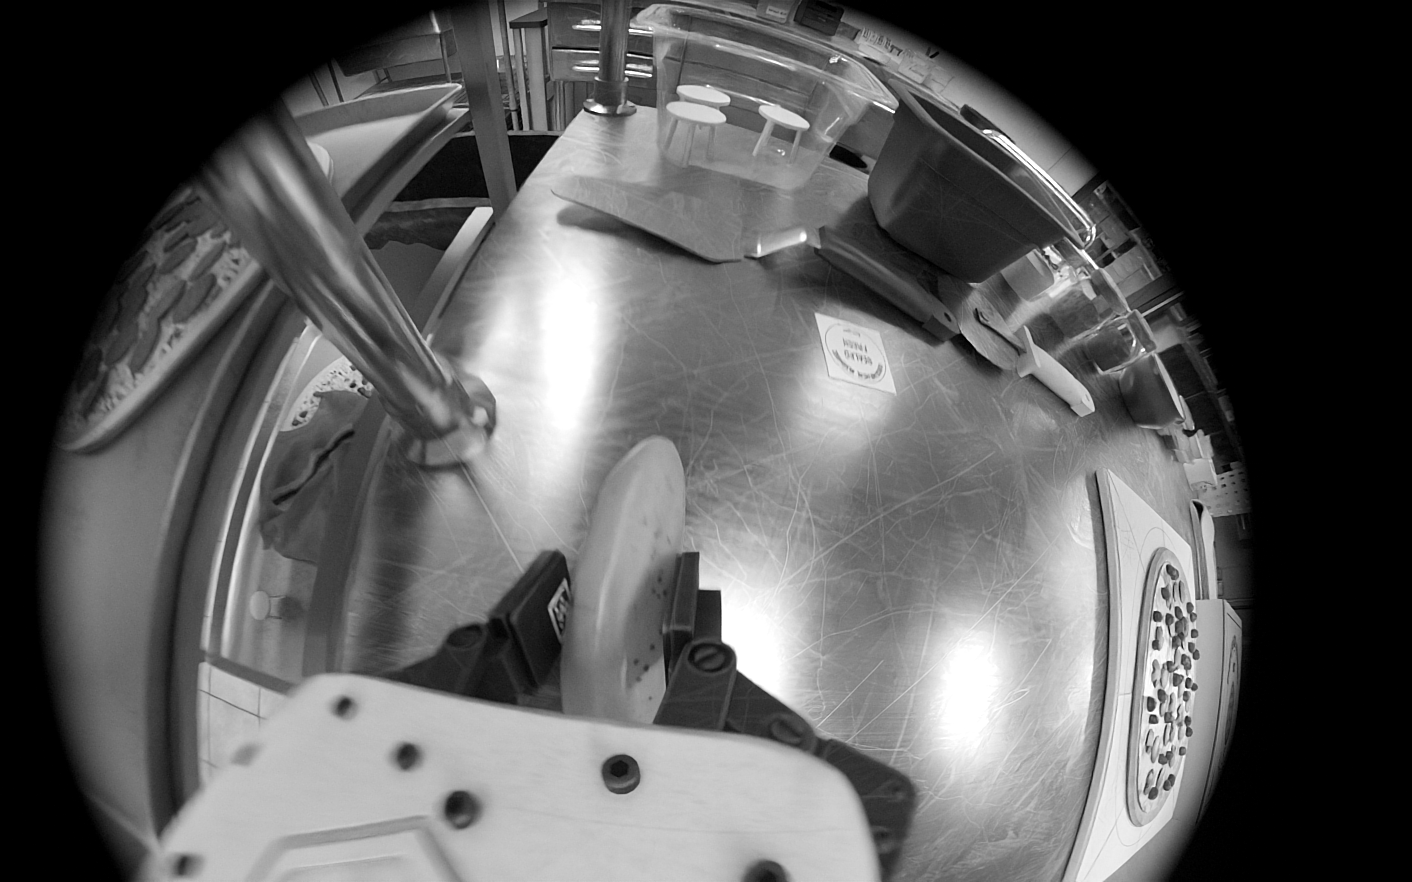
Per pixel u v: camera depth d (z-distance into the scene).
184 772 0.091
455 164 0.389
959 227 0.157
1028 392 0.202
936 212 0.154
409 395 0.104
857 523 0.160
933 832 0.148
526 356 0.150
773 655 0.147
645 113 0.193
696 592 0.093
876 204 0.190
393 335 0.080
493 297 0.152
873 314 0.182
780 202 0.189
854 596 0.155
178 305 0.104
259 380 0.119
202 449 0.106
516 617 0.088
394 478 0.136
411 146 0.150
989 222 0.141
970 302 0.192
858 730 0.148
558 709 0.135
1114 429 0.233
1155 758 0.162
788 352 0.167
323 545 0.225
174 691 0.101
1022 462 0.188
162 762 0.088
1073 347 0.239
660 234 0.161
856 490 0.162
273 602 0.410
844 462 0.163
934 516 0.168
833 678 0.150
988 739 0.158
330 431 0.424
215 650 0.375
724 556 0.150
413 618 0.131
